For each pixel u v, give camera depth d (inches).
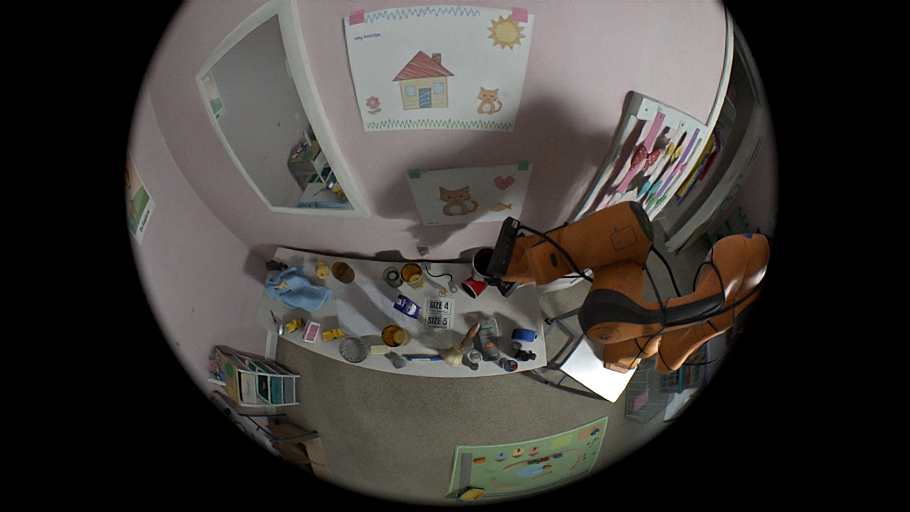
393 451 15.25
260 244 33.74
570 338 40.57
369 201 20.15
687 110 10.17
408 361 19.11
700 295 3.14
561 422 19.96
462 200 19.91
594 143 14.73
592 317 7.10
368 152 15.59
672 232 54.10
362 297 25.43
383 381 34.43
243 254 35.18
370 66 10.52
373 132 14.24
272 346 32.41
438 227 23.64
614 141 14.31
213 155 13.89
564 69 10.56
